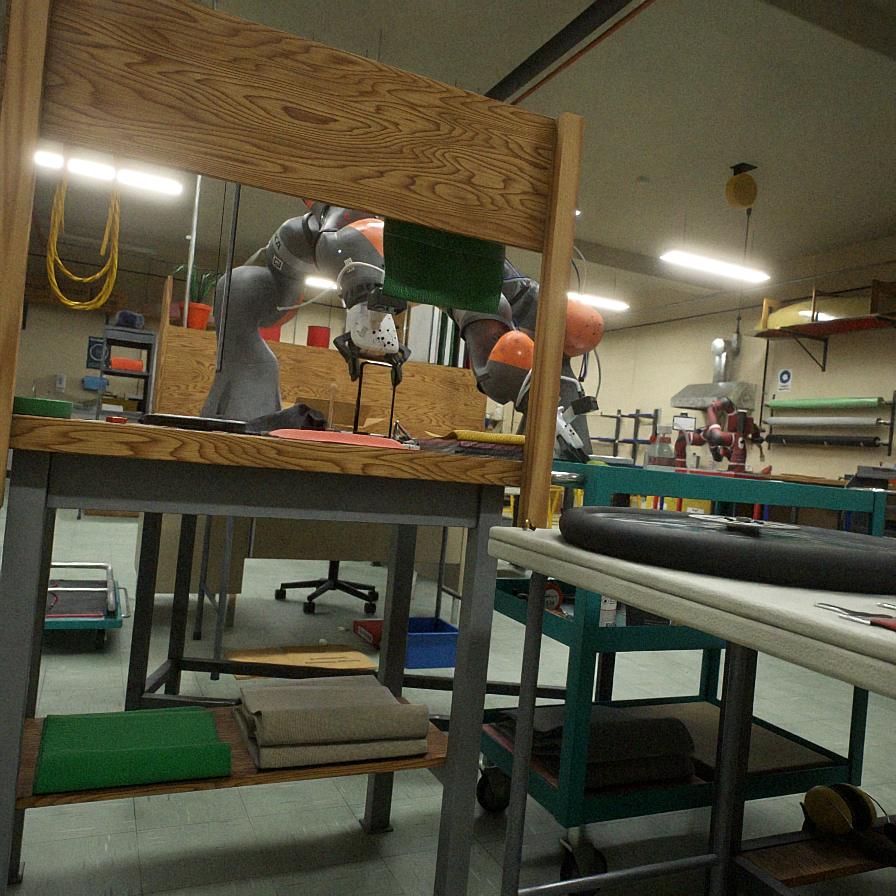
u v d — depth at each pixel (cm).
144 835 156.3
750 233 764.2
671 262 896.0
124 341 874.8
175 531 313.1
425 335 358.4
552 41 383.4
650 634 146.8
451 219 122.6
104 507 108.0
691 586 74.7
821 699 302.2
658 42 438.8
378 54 453.1
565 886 111.7
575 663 140.9
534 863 159.6
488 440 128.0
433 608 403.0
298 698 142.7
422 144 120.1
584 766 140.7
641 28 426.4
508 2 413.8
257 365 209.3
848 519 549.5
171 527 312.4
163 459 105.5
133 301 1024.7
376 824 166.2
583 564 91.1
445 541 342.6
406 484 127.3
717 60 452.0
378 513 125.4
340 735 127.3
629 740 154.3
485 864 157.4
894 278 726.3
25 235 94.7
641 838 174.8
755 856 139.3
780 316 767.9
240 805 172.4
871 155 561.0
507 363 174.8
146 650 197.7
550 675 299.0
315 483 120.7
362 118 115.9
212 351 313.6
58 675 246.5
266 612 358.8
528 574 550.9
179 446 106.3
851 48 389.0
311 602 367.3
